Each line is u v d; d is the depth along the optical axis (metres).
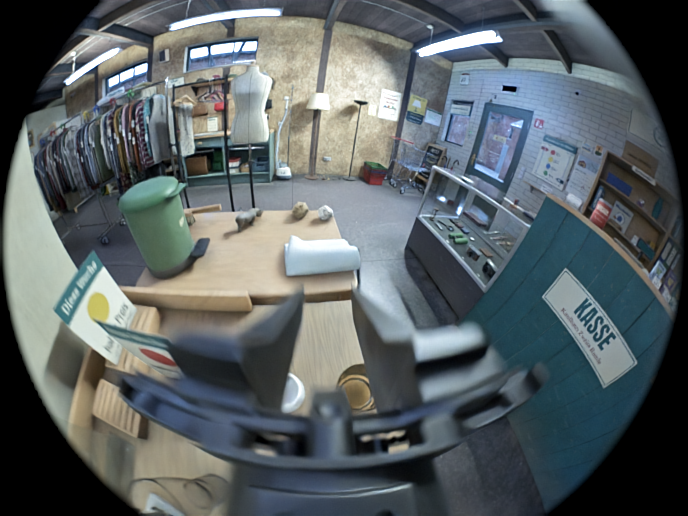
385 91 2.962
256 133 1.344
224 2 1.005
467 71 2.408
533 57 1.088
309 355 0.342
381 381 0.068
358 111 3.137
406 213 2.771
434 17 1.197
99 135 0.698
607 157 0.633
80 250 0.994
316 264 0.495
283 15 1.718
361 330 0.096
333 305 0.454
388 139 3.588
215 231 0.603
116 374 0.161
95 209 1.719
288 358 0.083
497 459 0.410
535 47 0.870
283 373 0.074
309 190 2.976
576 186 1.189
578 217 0.451
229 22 1.438
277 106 2.777
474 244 1.495
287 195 2.726
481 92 2.301
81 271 0.131
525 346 0.674
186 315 0.344
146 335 0.127
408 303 1.414
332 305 0.454
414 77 2.832
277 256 0.552
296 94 2.725
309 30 2.014
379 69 2.674
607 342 0.231
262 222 0.689
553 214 0.583
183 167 2.423
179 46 1.470
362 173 3.943
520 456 0.362
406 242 2.122
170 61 1.578
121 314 0.220
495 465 0.381
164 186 0.327
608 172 0.715
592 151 0.867
